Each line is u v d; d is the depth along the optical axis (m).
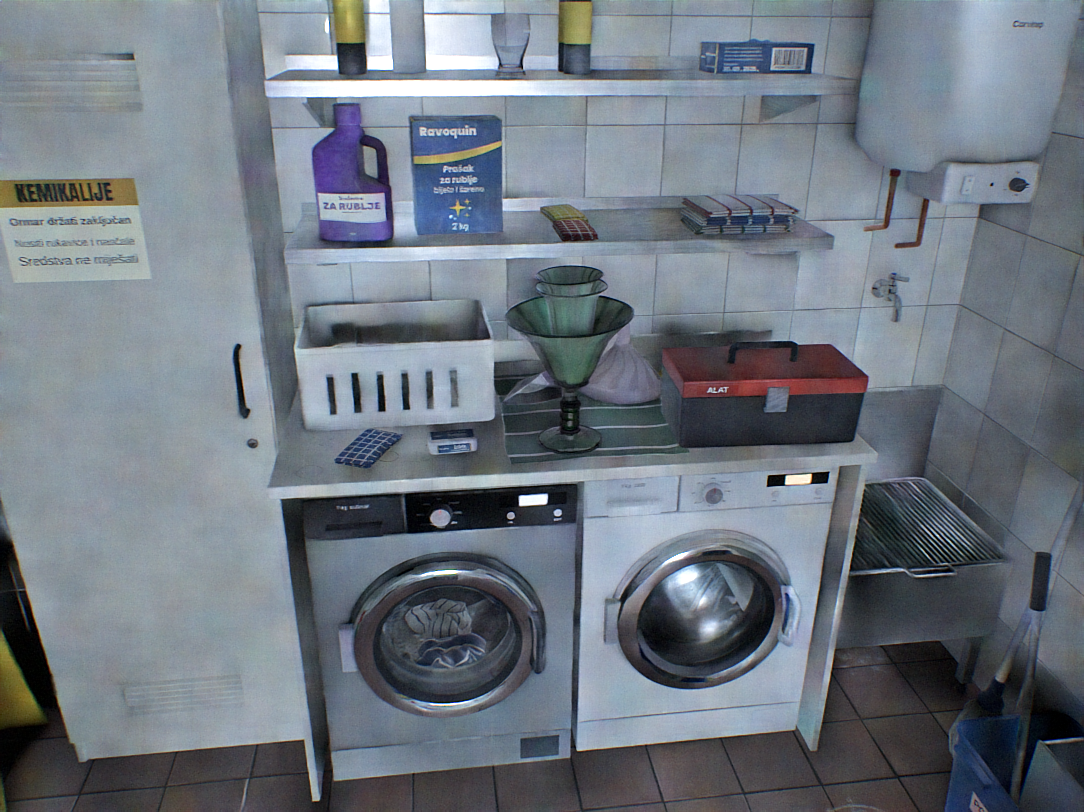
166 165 1.698
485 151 1.967
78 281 1.765
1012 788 1.870
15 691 2.298
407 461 1.884
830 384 1.908
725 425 1.927
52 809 2.147
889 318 2.548
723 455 1.920
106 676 2.157
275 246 2.085
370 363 1.967
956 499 2.621
